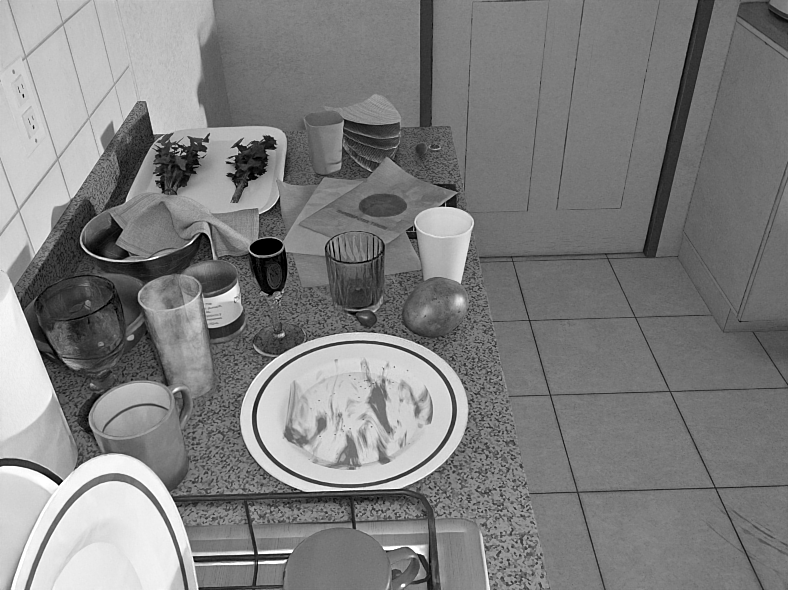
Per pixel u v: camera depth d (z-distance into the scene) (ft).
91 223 3.524
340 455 2.599
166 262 3.327
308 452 2.607
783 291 7.155
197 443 2.680
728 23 7.293
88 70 3.960
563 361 7.443
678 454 6.439
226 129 4.775
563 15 7.277
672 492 6.114
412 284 3.448
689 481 6.201
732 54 7.342
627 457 6.424
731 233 7.476
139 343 3.143
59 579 1.427
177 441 2.446
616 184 8.377
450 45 7.427
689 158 8.156
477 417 2.755
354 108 4.802
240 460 2.611
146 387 2.501
